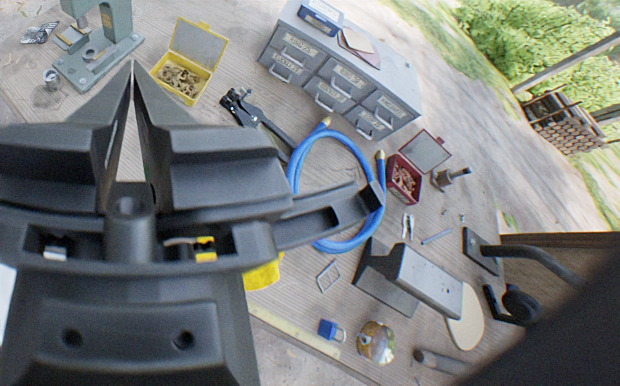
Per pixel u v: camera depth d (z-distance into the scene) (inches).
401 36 65.94
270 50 18.09
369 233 8.70
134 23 23.54
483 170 24.81
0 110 53.09
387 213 9.90
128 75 4.18
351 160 13.34
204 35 16.98
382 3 81.07
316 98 16.15
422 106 44.70
